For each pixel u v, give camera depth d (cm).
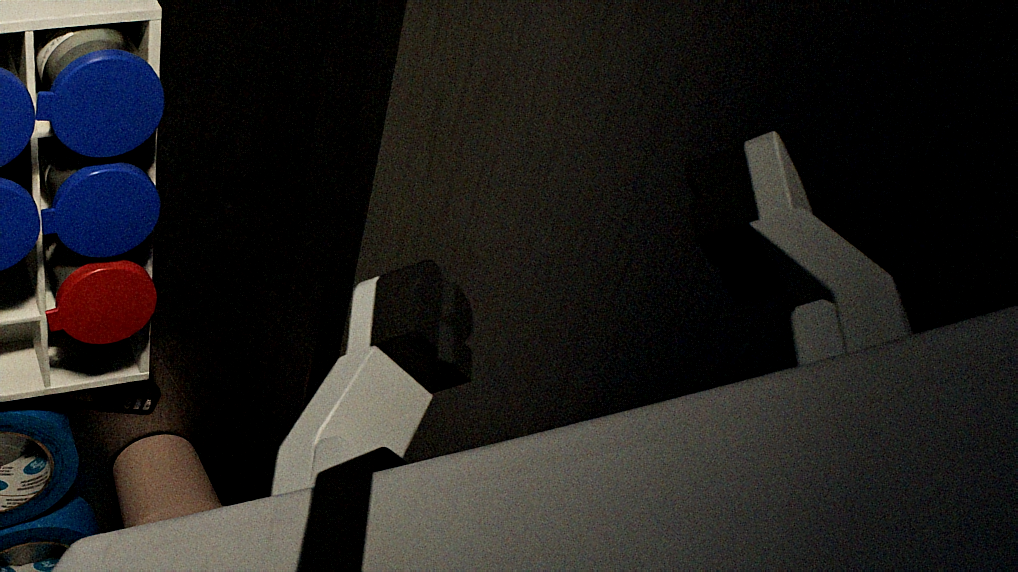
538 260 50.9
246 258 63.9
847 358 10.2
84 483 75.0
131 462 71.9
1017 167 24.1
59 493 69.0
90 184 47.2
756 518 10.1
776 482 10.1
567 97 45.9
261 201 61.0
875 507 9.2
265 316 67.9
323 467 16.4
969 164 25.8
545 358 51.7
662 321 42.0
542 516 12.2
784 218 12.5
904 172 28.3
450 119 57.0
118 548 17.9
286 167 59.7
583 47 43.9
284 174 60.0
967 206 26.2
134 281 52.0
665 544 10.8
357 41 50.1
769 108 33.7
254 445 77.0
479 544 12.6
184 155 57.3
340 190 55.7
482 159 54.5
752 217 13.0
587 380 48.3
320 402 17.4
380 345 17.2
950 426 8.9
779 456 10.2
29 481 69.4
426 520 13.4
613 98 42.5
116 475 73.0
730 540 10.2
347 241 58.2
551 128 47.6
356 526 13.9
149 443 72.3
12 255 48.8
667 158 39.8
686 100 38.0
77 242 49.3
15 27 44.1
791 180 13.3
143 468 70.9
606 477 11.8
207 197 59.8
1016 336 8.8
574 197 46.9
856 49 29.2
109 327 53.7
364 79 50.7
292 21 52.9
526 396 54.1
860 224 30.5
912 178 28.0
